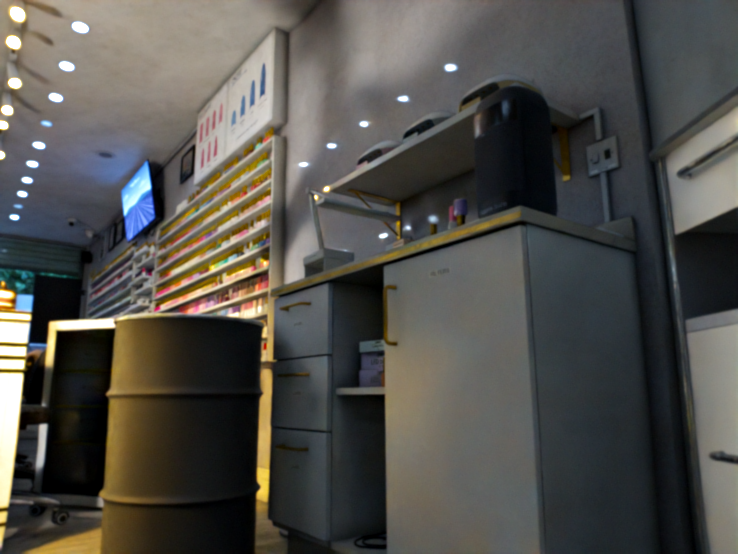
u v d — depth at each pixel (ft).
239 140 10.613
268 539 6.375
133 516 4.937
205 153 12.139
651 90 4.567
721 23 4.176
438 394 3.962
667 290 4.279
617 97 4.636
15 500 6.883
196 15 9.537
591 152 4.753
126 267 17.289
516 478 3.349
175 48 10.456
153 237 15.924
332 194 8.202
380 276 5.153
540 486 3.250
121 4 9.208
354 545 4.787
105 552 5.050
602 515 3.569
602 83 4.766
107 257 20.910
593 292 3.916
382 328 5.645
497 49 5.822
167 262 13.695
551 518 3.256
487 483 3.522
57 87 11.684
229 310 10.366
